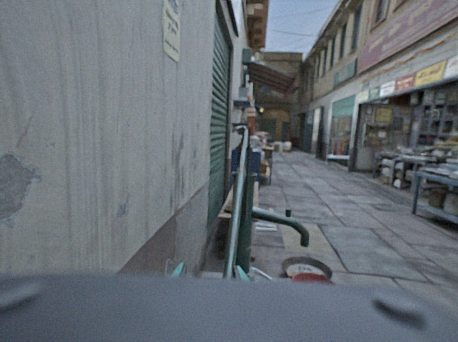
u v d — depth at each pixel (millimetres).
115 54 690
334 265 2363
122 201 772
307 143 14609
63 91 518
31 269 481
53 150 501
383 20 6641
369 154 8201
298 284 52
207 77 1885
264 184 5695
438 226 3602
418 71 5048
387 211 4139
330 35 11415
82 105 573
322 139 11995
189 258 1662
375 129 7968
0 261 434
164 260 1183
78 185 576
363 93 7565
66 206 544
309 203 4364
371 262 2454
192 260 1752
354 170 8305
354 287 53
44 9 485
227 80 3468
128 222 818
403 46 5473
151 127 948
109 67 666
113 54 681
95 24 606
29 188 458
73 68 542
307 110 16014
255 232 3013
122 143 752
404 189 5834
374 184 6378
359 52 8025
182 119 1325
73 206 564
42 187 482
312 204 4314
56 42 502
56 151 508
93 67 604
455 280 2307
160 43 987
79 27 557
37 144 467
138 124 845
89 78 592
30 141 454
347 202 4554
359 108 8028
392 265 2423
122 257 793
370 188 5849
